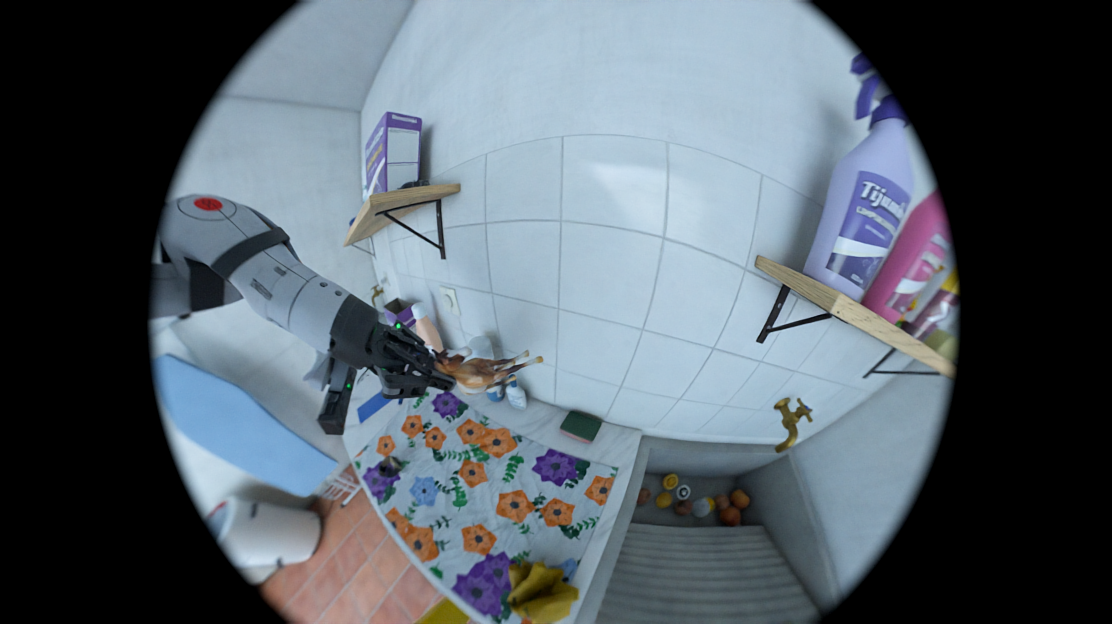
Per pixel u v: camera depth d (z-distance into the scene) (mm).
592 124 150
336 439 442
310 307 56
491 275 361
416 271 497
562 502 255
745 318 182
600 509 232
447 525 159
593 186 207
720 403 268
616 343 319
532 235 284
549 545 158
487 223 305
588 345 347
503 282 357
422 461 284
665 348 281
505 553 132
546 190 235
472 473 298
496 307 399
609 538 173
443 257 395
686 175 141
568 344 365
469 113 176
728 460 288
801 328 112
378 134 124
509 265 332
